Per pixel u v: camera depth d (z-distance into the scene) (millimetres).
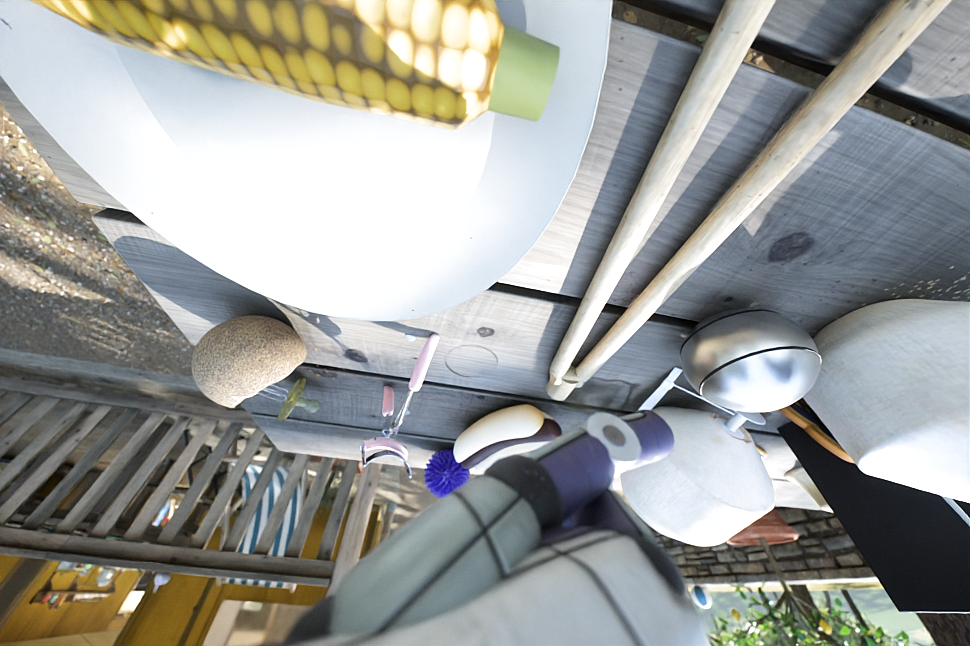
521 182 143
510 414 304
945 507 215
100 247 1068
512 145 134
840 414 192
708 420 259
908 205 152
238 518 1488
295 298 199
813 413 250
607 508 76
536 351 260
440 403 340
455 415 361
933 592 217
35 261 1128
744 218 147
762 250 177
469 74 88
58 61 113
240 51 86
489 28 85
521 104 101
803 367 163
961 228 159
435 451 455
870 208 154
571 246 182
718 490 229
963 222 156
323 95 98
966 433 143
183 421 1734
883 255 174
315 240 182
